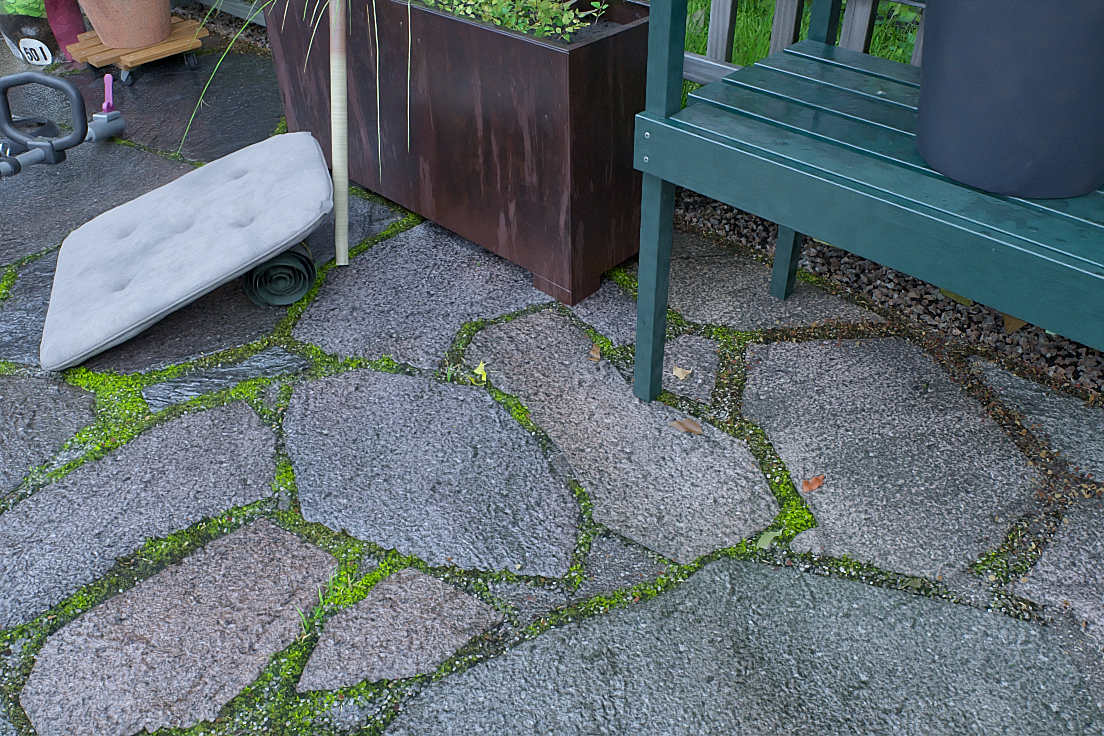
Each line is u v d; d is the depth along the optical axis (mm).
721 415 1251
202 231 1427
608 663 942
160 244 1453
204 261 1361
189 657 958
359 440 1225
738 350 1362
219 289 1530
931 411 1246
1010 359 1319
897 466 1163
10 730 888
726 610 992
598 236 1439
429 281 1538
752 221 1683
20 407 1294
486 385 1317
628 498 1131
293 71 1750
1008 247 776
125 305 1341
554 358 1360
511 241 1501
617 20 1434
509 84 1320
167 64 2447
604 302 1476
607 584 1026
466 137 1455
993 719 879
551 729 884
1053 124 780
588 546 1071
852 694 906
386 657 953
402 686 927
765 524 1091
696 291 1498
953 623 970
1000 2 738
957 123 833
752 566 1039
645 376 1247
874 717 885
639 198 1479
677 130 979
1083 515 1088
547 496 1137
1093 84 748
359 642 969
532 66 1268
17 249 1655
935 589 1007
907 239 842
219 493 1148
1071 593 997
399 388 1312
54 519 1116
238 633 981
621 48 1283
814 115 1001
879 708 893
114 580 1035
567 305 1473
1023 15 731
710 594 1009
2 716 901
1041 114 777
